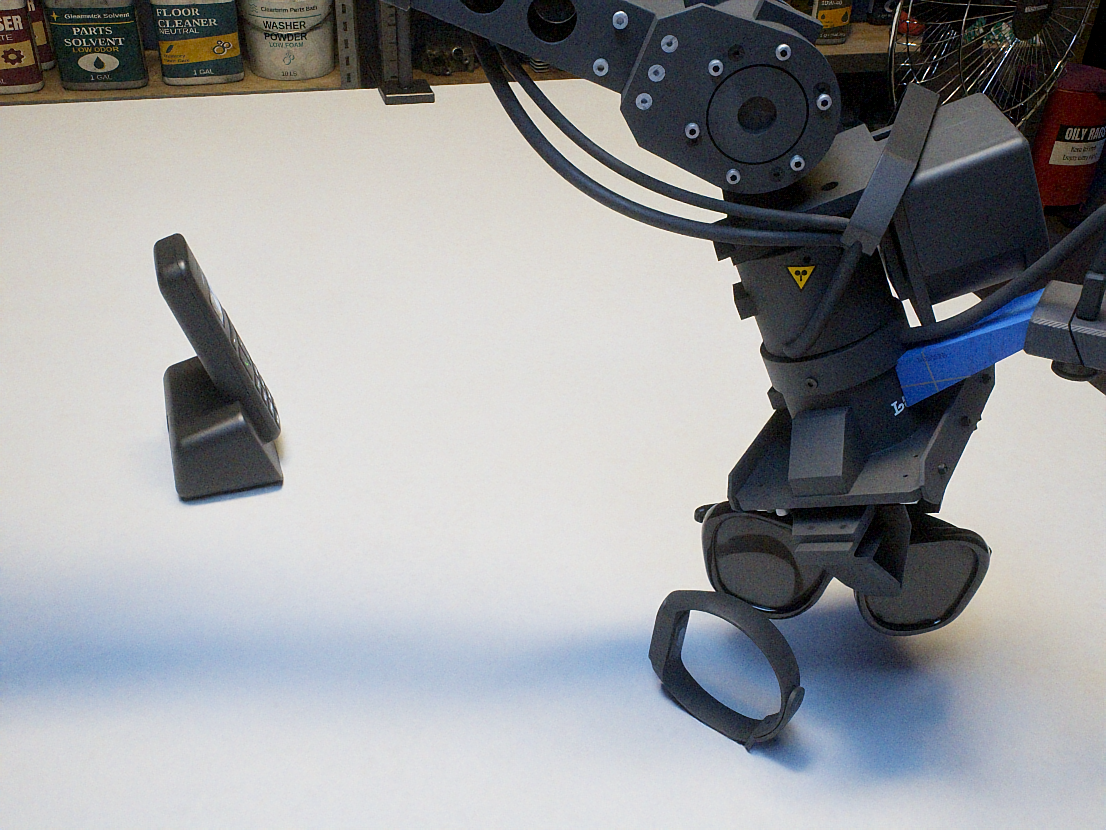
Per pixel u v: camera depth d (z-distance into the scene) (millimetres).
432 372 788
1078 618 596
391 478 680
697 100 392
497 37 398
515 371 793
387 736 512
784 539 497
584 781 495
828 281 433
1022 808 491
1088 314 397
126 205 1018
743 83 388
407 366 793
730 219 435
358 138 1193
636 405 761
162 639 558
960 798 494
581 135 413
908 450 452
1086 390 800
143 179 1073
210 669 543
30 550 611
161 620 570
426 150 1170
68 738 504
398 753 504
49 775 487
